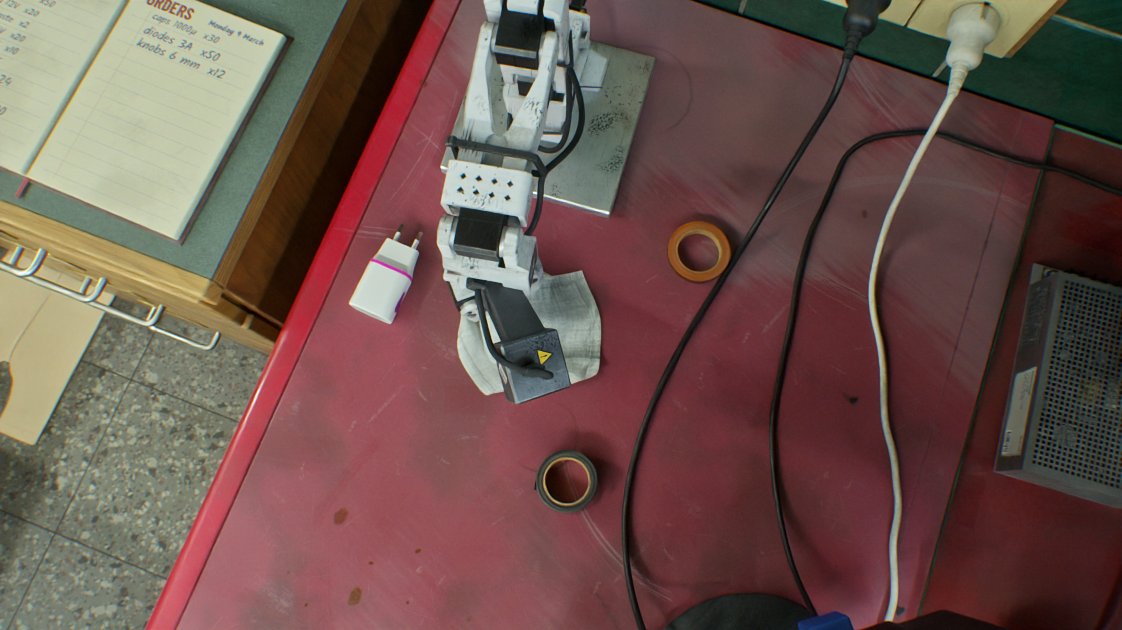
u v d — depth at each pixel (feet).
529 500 2.417
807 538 2.387
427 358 2.508
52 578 4.909
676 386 2.484
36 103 2.435
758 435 2.451
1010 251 2.564
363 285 2.460
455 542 2.393
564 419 2.466
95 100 2.446
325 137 2.759
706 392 2.479
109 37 2.490
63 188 2.389
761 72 2.699
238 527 2.407
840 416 2.461
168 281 2.362
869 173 2.622
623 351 2.508
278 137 2.453
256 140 2.452
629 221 2.595
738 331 2.518
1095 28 2.246
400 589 2.367
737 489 2.418
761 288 2.546
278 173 2.522
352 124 2.928
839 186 2.614
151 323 3.600
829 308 2.530
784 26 2.718
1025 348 2.445
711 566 2.373
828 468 2.429
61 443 5.078
